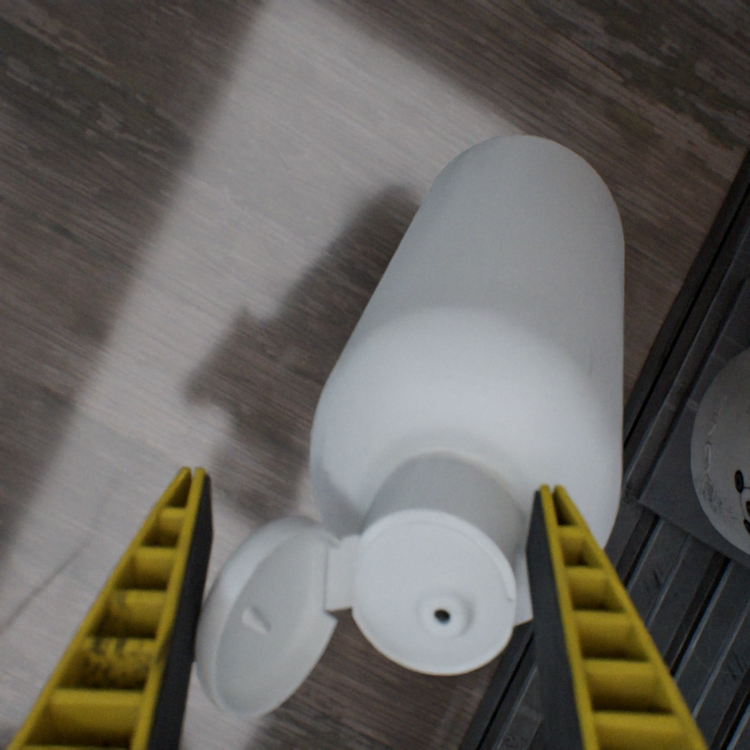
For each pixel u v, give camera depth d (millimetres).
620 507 480
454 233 263
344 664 513
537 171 303
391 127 493
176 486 192
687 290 507
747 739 498
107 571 496
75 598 495
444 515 194
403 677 517
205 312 491
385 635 206
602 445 219
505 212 272
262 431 499
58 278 481
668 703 160
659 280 515
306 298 496
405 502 198
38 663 496
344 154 492
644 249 513
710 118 511
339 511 229
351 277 497
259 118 486
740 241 477
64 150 477
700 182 513
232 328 493
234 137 485
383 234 497
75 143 477
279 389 498
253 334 494
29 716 151
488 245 252
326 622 206
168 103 480
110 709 154
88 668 164
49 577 493
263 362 496
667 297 516
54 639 496
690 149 511
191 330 491
